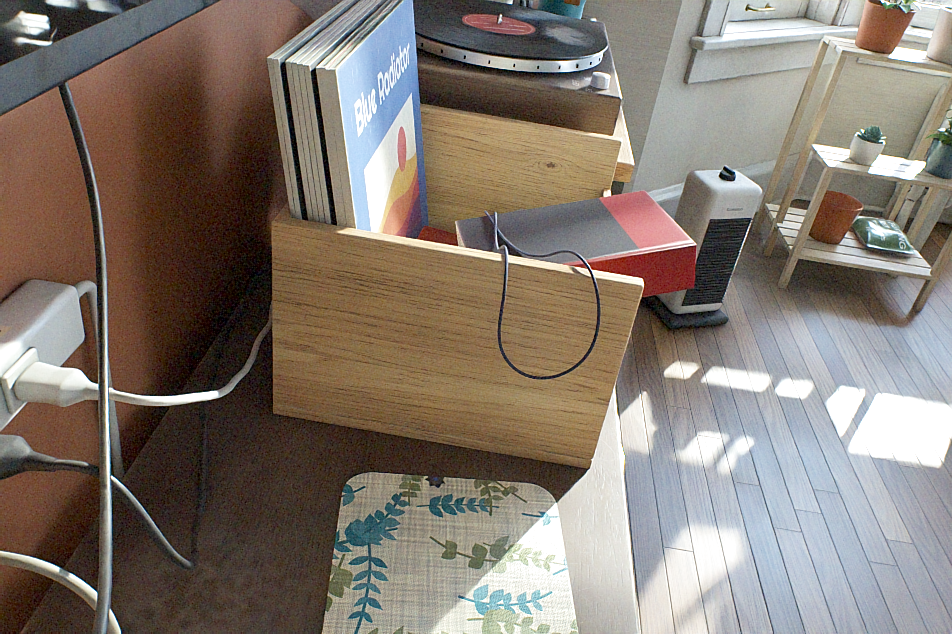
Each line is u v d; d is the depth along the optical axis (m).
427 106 0.903
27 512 0.555
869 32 2.198
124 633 0.525
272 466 0.670
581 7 1.315
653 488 1.554
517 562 0.618
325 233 0.618
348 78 0.598
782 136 2.716
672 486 1.566
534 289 0.626
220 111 0.798
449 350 0.666
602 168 0.917
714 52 2.163
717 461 1.650
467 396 0.691
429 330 0.657
